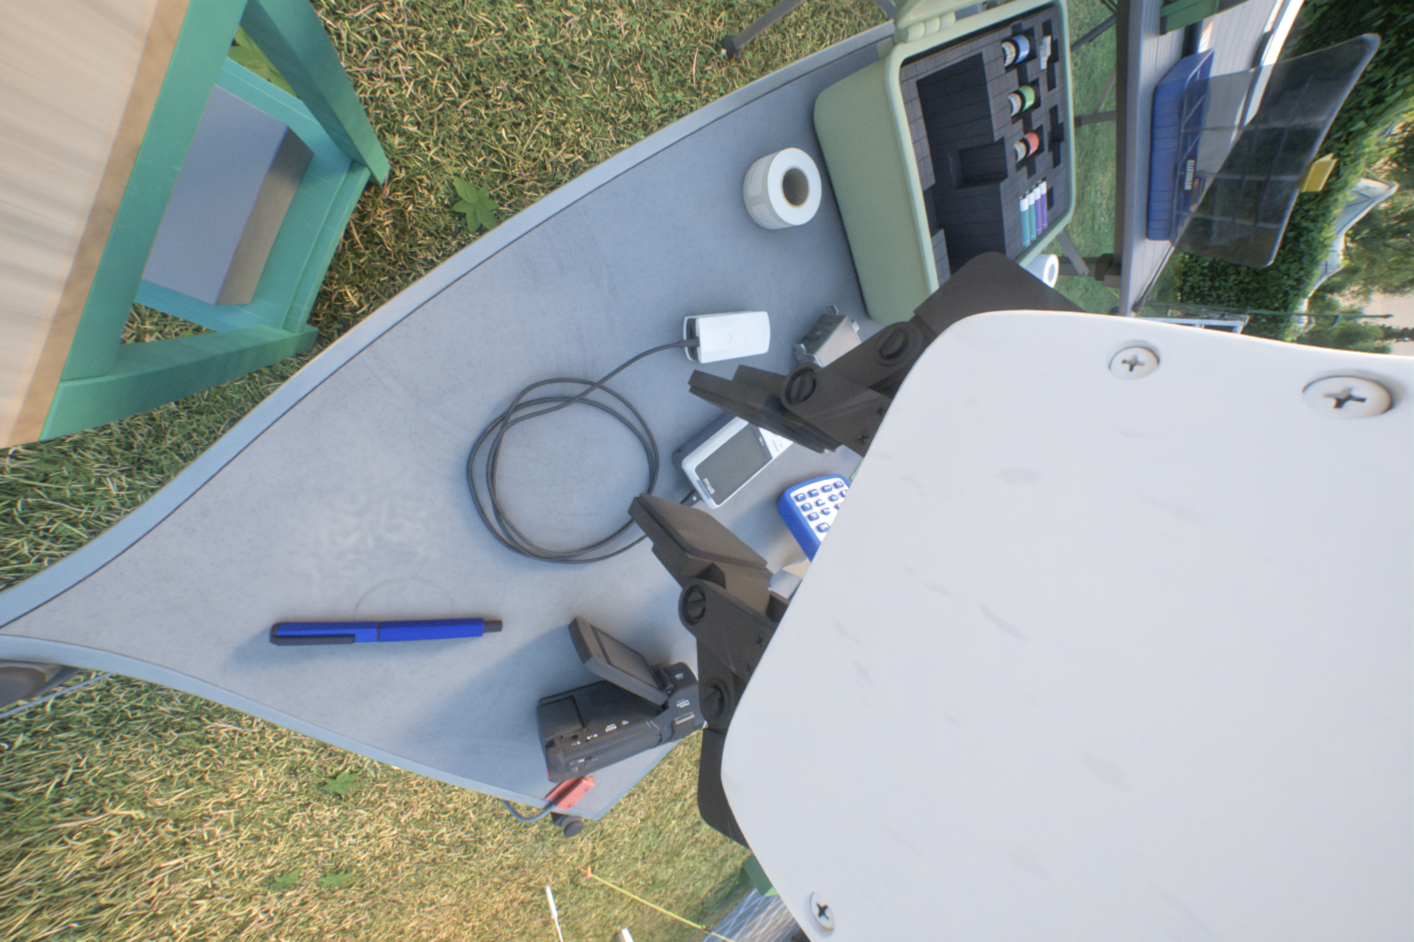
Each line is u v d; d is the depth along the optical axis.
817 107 0.294
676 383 0.320
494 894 1.174
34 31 0.141
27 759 0.524
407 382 0.223
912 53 0.237
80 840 0.581
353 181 0.469
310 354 0.590
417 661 0.272
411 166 0.590
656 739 0.337
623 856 1.492
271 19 0.199
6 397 0.158
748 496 0.400
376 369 0.212
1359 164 2.251
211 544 0.187
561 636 0.333
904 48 0.232
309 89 0.280
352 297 0.599
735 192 0.296
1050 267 0.468
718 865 1.959
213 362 0.299
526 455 0.274
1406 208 27.020
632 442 0.315
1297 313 2.620
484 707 0.312
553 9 0.613
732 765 0.067
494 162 0.653
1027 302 0.069
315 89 0.276
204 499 0.180
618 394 0.290
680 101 0.782
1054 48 0.333
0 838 0.542
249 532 0.196
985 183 0.351
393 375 0.218
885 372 0.085
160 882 0.657
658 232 0.276
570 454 0.291
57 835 0.565
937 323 0.082
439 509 0.253
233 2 0.177
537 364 0.260
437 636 0.264
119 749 0.570
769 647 0.070
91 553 0.160
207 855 0.685
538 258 0.241
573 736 0.311
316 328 0.570
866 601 0.058
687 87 0.779
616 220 0.258
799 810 0.055
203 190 0.329
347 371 0.205
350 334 0.200
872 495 0.065
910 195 0.279
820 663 0.061
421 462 0.239
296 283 0.461
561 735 0.310
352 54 0.497
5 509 0.446
